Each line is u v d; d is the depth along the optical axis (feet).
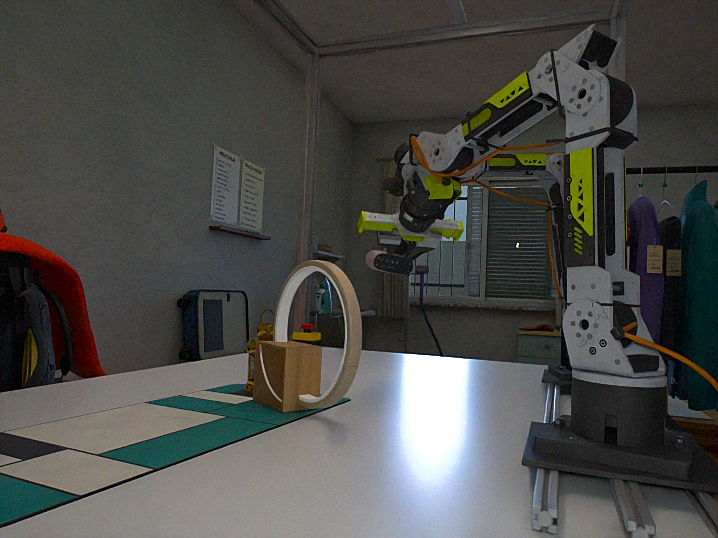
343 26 10.567
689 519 1.560
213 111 9.516
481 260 15.285
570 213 2.057
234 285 10.346
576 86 2.064
